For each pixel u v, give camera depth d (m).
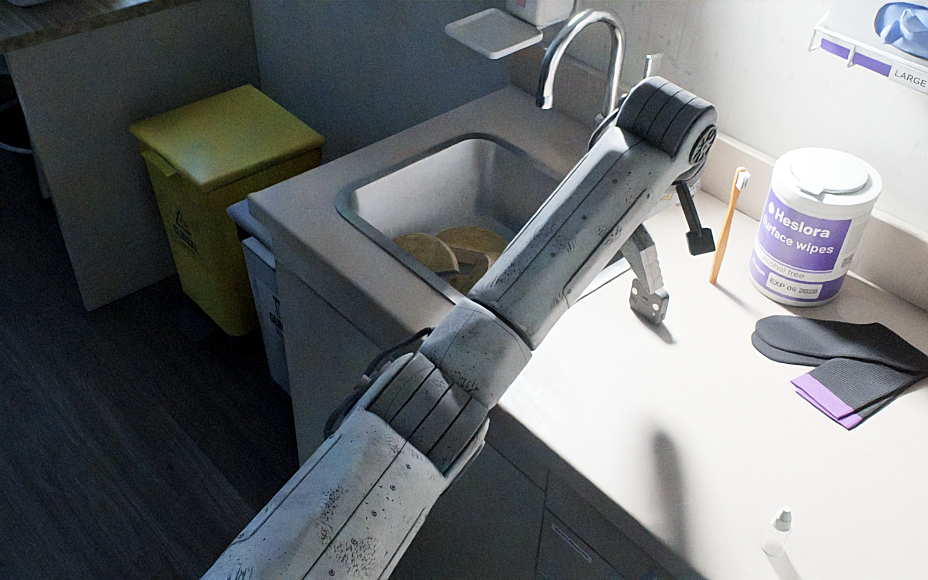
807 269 1.284
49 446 2.225
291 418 2.209
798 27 1.314
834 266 1.283
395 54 2.039
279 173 2.178
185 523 2.079
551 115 1.690
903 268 1.326
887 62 1.146
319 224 1.434
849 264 1.308
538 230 0.853
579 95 1.647
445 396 0.775
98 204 2.413
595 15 1.354
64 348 2.458
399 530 0.667
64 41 2.154
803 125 1.370
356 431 0.714
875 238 1.338
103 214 2.437
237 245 2.216
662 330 1.285
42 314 2.548
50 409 2.307
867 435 1.162
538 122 1.672
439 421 0.760
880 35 1.143
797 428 1.165
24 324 2.518
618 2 1.526
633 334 1.277
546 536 1.284
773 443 1.146
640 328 1.287
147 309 2.574
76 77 2.212
